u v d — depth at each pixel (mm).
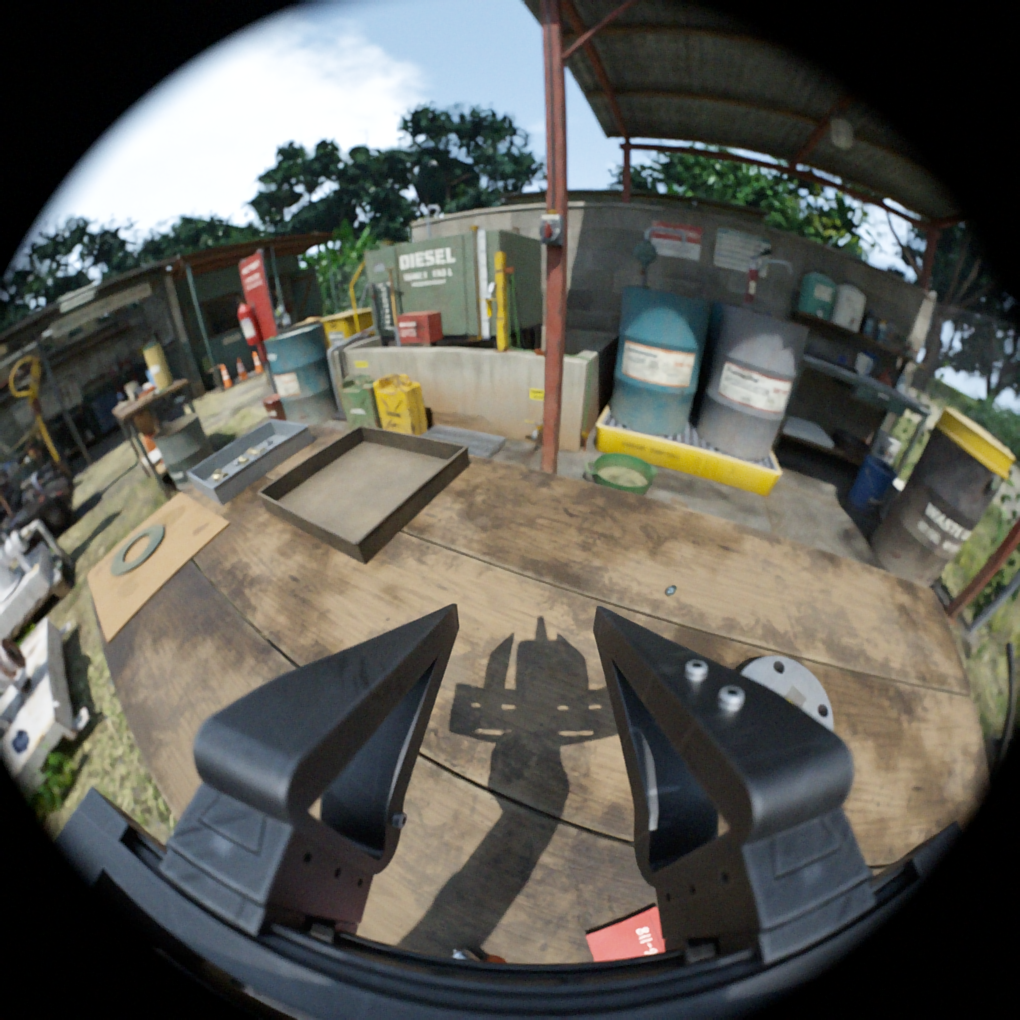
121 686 228
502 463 585
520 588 376
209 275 4273
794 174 1152
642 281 1554
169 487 2054
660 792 54
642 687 63
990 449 528
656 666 60
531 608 355
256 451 645
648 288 1565
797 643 286
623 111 1271
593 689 281
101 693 765
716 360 1690
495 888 153
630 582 376
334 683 52
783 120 741
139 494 2135
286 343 2285
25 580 890
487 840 183
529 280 2310
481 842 182
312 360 2511
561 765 229
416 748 71
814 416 2243
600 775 220
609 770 222
